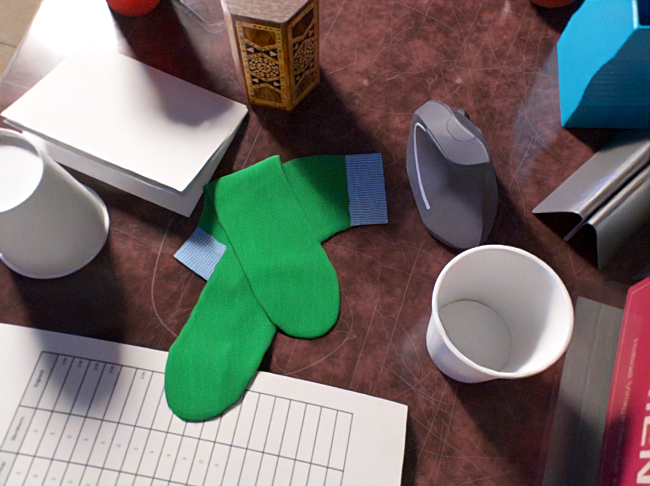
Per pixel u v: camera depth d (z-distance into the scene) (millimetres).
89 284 481
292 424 440
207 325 468
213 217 498
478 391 456
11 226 415
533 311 423
